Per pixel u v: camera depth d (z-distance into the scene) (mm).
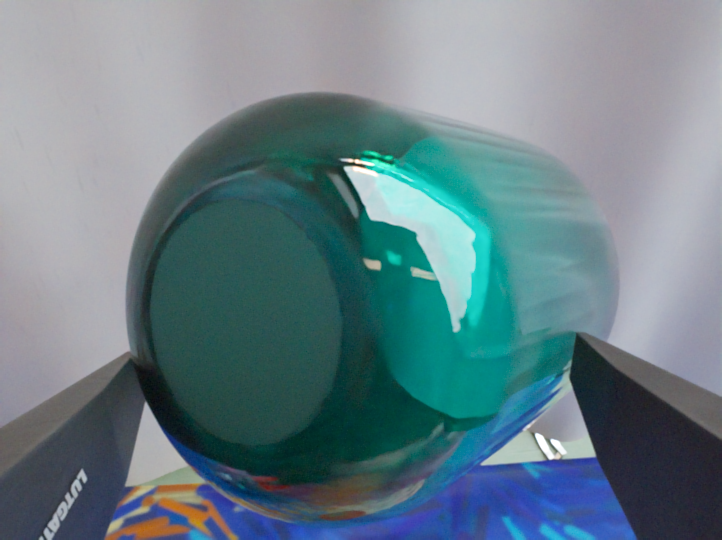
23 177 236
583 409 100
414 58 211
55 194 246
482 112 245
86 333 294
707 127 243
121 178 249
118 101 228
